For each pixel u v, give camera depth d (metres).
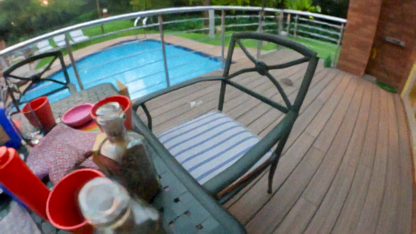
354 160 1.144
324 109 1.794
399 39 1.965
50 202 0.185
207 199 0.298
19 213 0.215
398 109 1.722
